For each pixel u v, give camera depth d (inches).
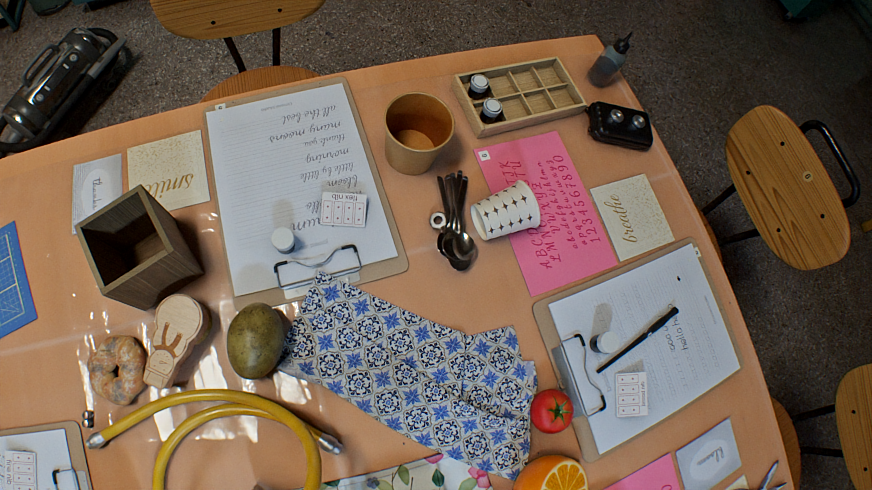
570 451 19.43
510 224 22.52
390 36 69.38
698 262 23.77
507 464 19.14
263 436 19.47
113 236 20.94
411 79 28.66
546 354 21.62
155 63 65.64
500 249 24.03
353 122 26.79
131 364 19.48
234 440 19.29
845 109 72.42
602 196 25.59
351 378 20.47
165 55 66.37
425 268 23.43
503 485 18.74
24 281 21.69
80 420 18.95
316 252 23.33
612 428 19.69
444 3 73.45
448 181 25.25
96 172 24.88
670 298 22.77
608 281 23.16
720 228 57.61
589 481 18.71
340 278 22.86
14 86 63.35
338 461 19.14
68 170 24.90
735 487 17.92
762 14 83.15
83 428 18.79
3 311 20.83
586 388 20.63
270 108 26.99
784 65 75.76
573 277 23.40
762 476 18.04
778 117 27.57
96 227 19.39
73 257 22.63
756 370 20.97
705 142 64.34
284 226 23.85
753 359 21.28
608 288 22.99
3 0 66.63
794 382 47.03
